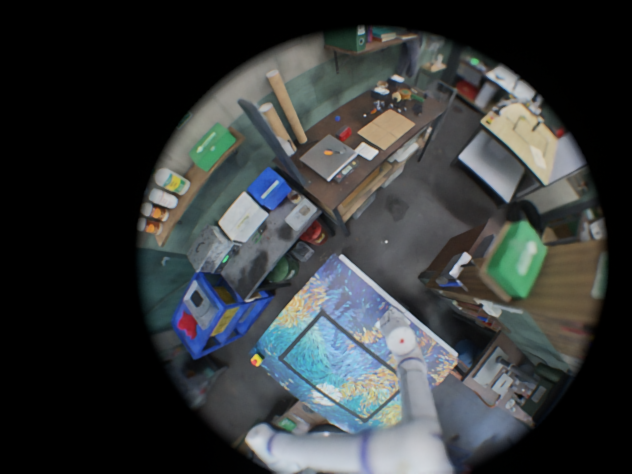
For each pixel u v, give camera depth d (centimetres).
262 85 56.1
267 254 104.1
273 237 105.4
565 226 167.5
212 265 87.6
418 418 39.4
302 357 101.9
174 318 93.6
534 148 125.3
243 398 160.4
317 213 108.3
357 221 190.7
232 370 164.4
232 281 100.9
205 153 50.6
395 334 77.3
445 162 204.6
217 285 129.7
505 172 183.4
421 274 181.2
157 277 86.8
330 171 97.7
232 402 158.0
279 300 177.8
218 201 88.3
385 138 107.1
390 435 26.7
